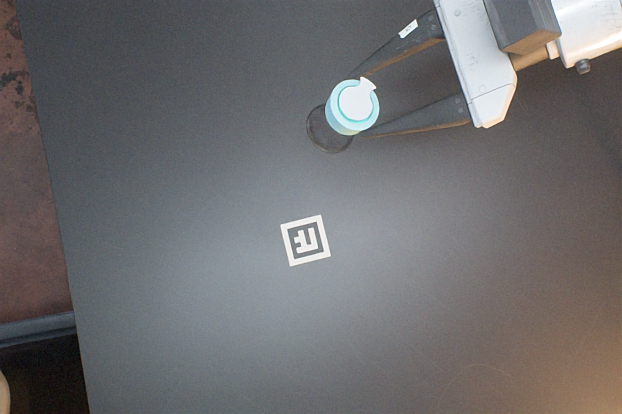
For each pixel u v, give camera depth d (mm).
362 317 946
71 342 1192
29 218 1724
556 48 486
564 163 960
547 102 967
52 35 989
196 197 965
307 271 953
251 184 965
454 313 944
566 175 958
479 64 508
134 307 953
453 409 934
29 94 1751
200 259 957
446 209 957
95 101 980
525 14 410
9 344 1335
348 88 566
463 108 522
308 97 975
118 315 953
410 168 963
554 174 959
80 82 983
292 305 949
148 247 960
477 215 956
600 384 933
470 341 941
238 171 967
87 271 959
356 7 985
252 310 950
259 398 939
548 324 941
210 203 964
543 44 444
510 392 934
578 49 472
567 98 967
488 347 940
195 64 982
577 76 970
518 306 944
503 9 420
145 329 950
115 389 944
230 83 979
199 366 945
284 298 950
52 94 982
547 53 495
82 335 951
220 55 982
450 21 519
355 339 944
